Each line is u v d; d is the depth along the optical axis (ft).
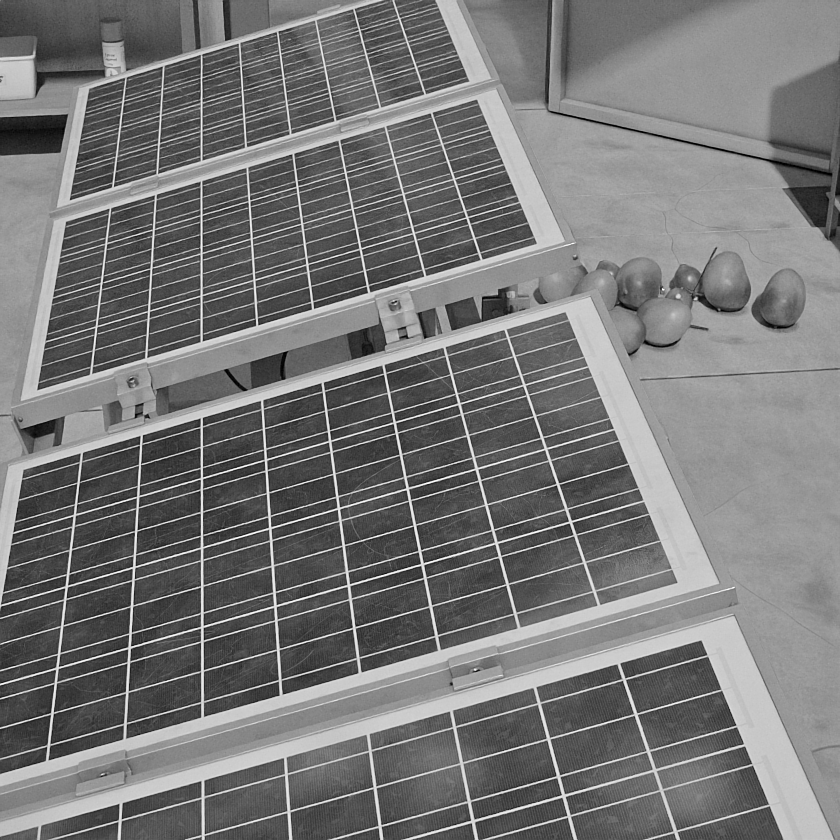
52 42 16.526
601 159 16.227
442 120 7.550
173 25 16.577
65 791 4.450
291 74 8.606
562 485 4.946
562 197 15.420
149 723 4.525
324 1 20.762
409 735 4.216
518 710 4.188
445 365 5.712
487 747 4.106
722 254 13.341
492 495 4.997
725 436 11.751
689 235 14.692
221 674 4.621
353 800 4.074
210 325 6.437
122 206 7.700
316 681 4.489
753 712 3.967
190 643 4.777
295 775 4.202
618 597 4.451
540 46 19.225
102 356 6.459
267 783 4.204
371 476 5.256
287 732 4.338
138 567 5.172
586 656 4.283
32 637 5.007
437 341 5.866
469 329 5.865
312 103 8.170
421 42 8.495
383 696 4.406
